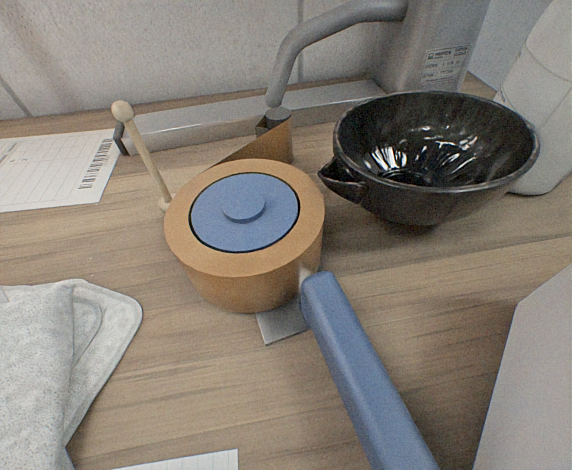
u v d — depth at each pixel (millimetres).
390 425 122
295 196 206
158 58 390
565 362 123
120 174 310
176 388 176
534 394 131
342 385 142
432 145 267
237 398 172
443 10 266
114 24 354
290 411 166
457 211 188
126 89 412
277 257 168
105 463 155
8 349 162
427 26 274
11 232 264
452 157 259
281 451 155
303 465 151
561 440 104
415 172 268
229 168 221
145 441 160
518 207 256
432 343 186
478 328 191
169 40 376
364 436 129
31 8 332
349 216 258
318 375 178
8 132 374
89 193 291
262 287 174
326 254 233
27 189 300
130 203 281
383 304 205
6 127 382
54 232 261
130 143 318
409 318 197
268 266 164
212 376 180
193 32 374
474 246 232
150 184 297
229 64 410
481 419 160
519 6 418
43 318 172
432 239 238
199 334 197
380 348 186
